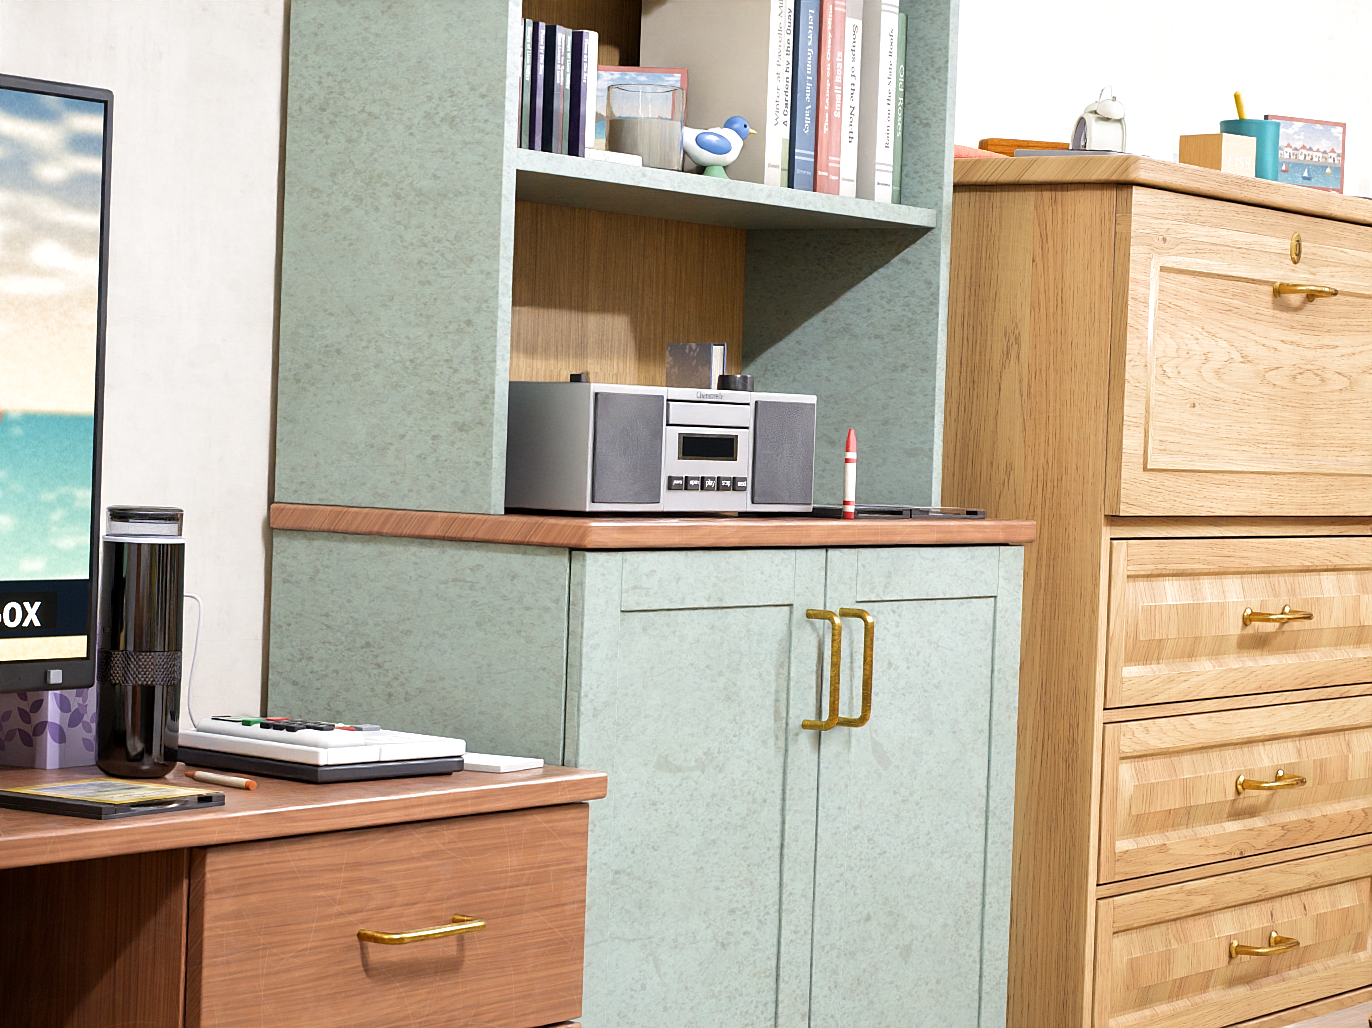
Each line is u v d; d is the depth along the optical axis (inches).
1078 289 144.60
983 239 147.43
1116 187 143.57
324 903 102.25
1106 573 144.36
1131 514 144.29
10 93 100.62
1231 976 156.71
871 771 131.59
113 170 117.05
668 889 120.40
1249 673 156.38
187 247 120.28
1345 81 274.50
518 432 119.87
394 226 120.27
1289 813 161.27
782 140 135.07
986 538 137.20
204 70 120.60
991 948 139.83
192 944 98.16
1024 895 146.13
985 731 138.93
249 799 101.11
